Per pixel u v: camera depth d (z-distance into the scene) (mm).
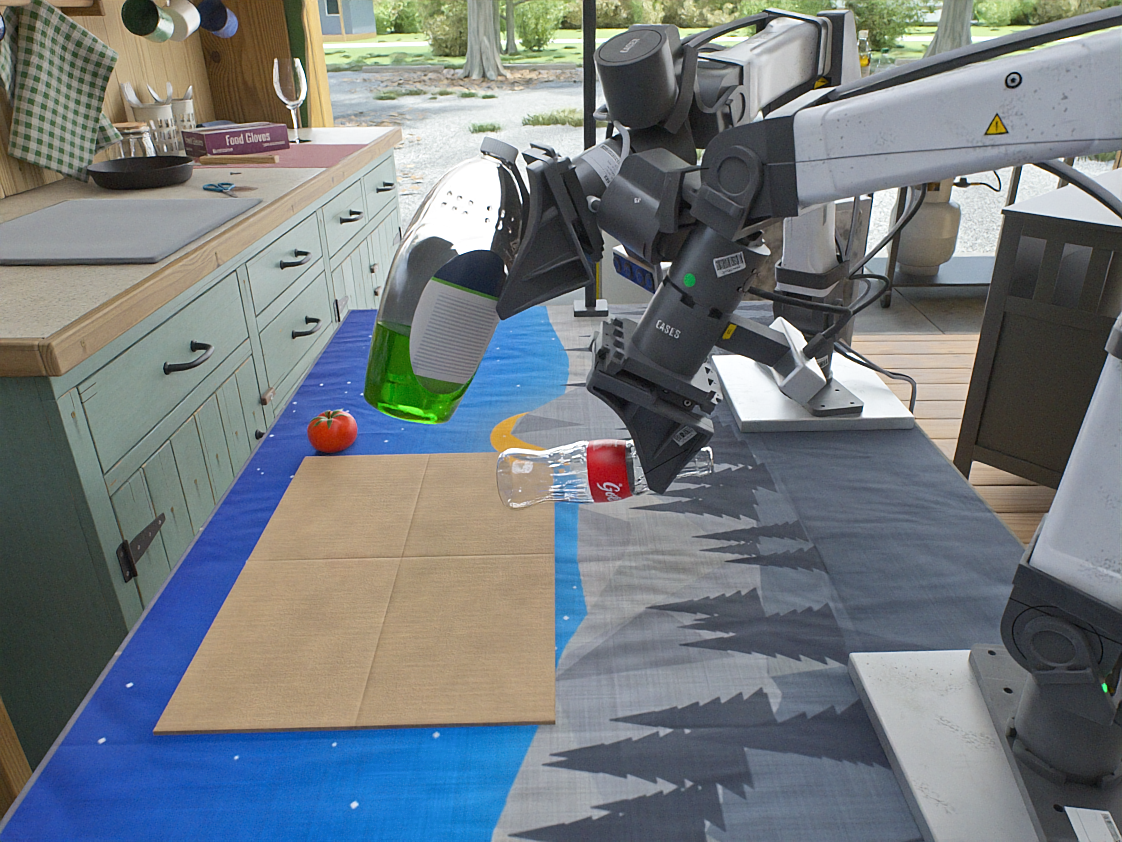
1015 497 2335
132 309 1135
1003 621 519
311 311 1952
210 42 2638
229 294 1509
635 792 564
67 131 1807
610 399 605
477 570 784
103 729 621
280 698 641
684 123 666
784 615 726
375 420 1086
